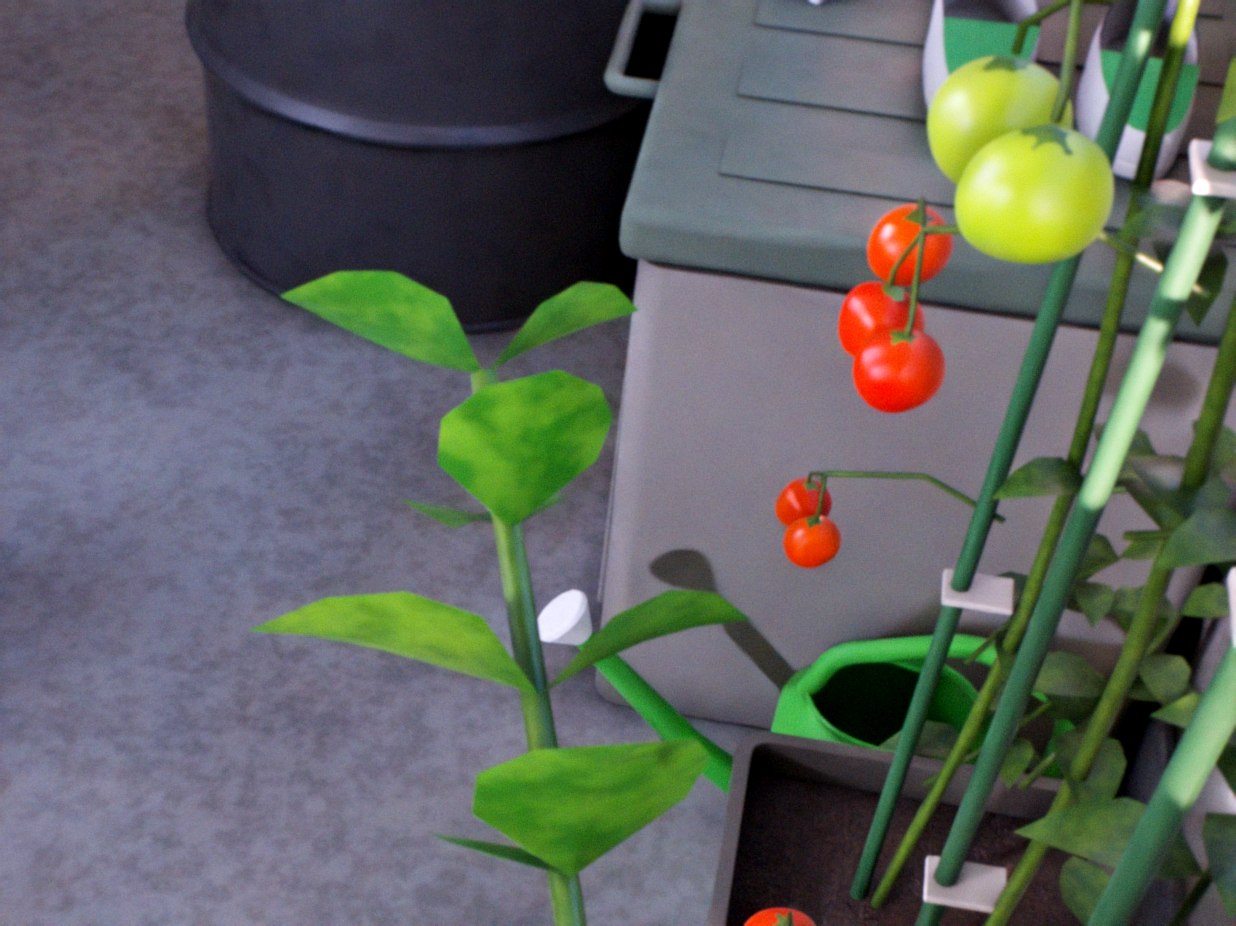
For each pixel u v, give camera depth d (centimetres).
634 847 137.6
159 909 132.0
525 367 175.7
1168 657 73.4
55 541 157.0
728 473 126.5
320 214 171.6
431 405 171.3
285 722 144.4
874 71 124.3
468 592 155.0
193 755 141.8
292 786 140.1
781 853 113.7
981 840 115.0
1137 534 63.2
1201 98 123.7
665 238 112.8
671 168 115.2
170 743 142.5
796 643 137.7
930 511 125.6
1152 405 115.7
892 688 133.0
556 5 155.6
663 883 135.5
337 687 147.1
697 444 125.1
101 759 141.1
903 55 125.9
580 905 22.6
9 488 161.2
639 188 113.7
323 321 179.2
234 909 132.3
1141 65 70.1
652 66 168.3
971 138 36.6
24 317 177.6
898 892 112.0
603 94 165.0
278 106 164.3
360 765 141.8
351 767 141.6
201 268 184.2
